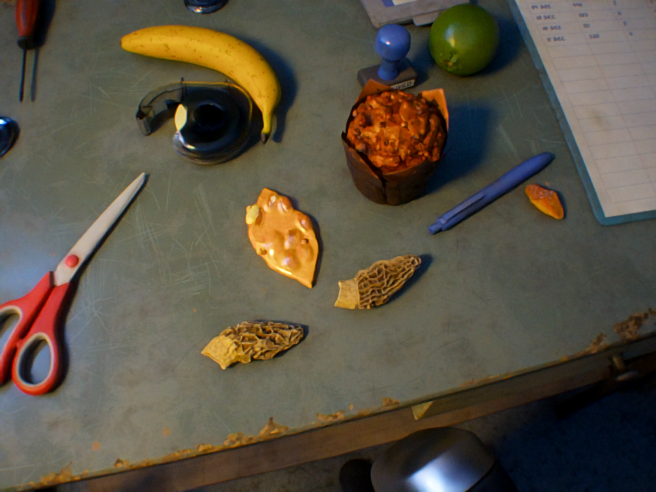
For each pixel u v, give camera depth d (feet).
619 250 1.689
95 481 3.115
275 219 1.687
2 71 1.922
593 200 1.741
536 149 1.819
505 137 1.834
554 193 1.708
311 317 1.600
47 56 1.946
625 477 3.850
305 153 1.799
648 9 2.065
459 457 1.700
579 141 1.821
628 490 3.815
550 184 1.771
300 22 2.007
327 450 3.208
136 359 1.548
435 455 1.721
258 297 1.620
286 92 1.888
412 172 1.530
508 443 3.947
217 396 1.514
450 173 1.779
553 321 1.603
